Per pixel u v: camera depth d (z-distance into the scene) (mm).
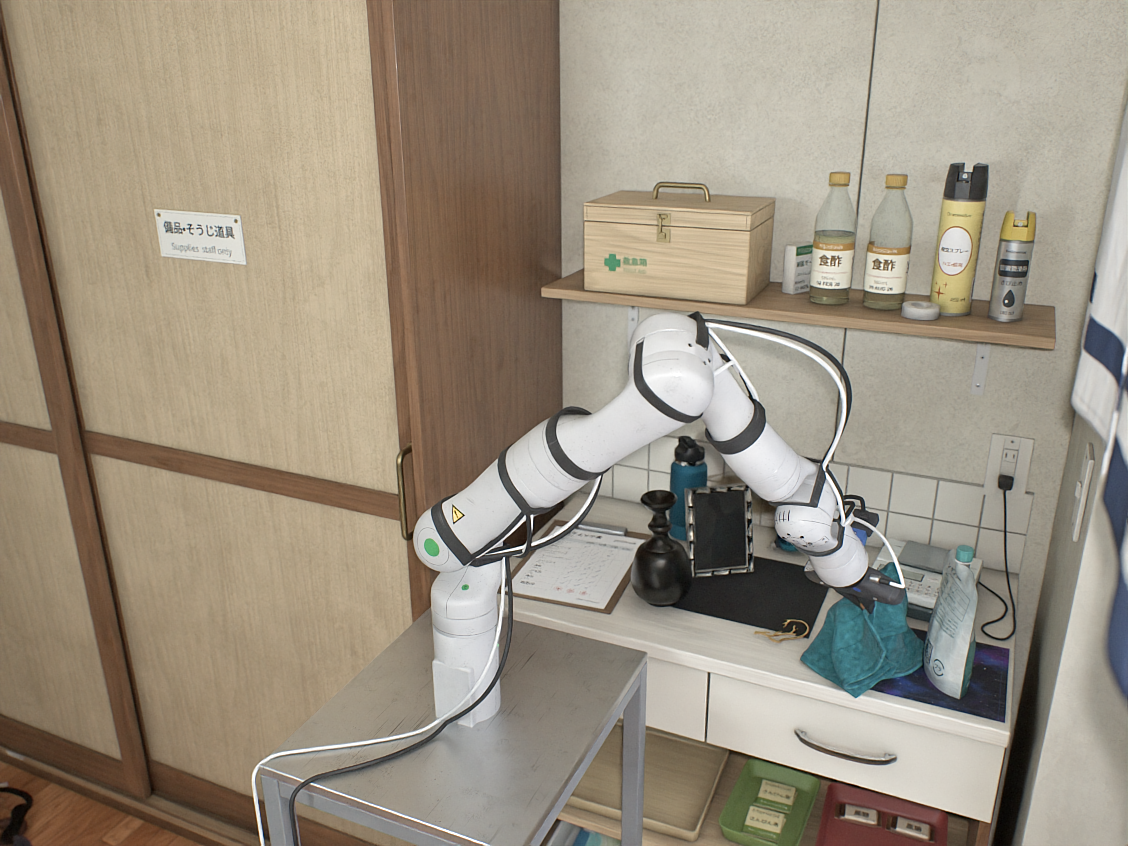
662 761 1980
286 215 1621
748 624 1645
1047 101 1538
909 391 1780
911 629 1625
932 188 1650
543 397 2003
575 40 1827
